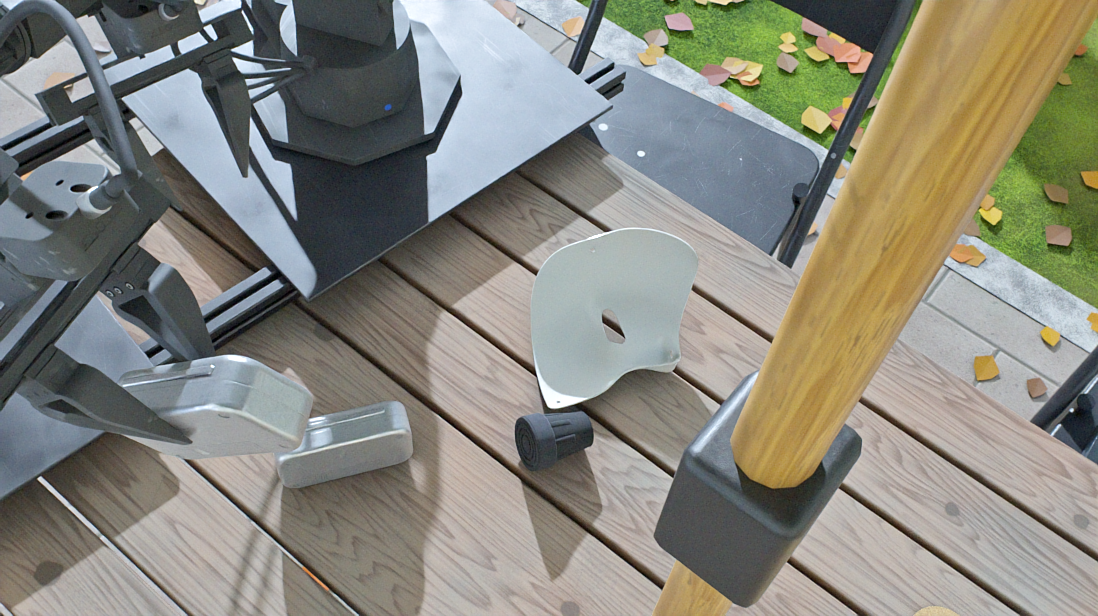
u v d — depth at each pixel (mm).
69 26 442
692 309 1028
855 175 310
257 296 970
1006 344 1917
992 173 288
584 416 923
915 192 292
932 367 1008
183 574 859
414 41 1080
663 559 889
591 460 935
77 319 939
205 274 1018
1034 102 265
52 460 866
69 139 1082
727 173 1497
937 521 922
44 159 1071
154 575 857
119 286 566
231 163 1046
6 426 880
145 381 578
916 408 983
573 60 1528
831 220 330
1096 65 2338
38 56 578
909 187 291
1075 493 945
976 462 956
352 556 875
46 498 887
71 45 2186
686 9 2359
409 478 915
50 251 446
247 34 790
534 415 908
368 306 1009
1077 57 2349
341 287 1019
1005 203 2103
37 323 547
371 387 961
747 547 467
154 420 560
